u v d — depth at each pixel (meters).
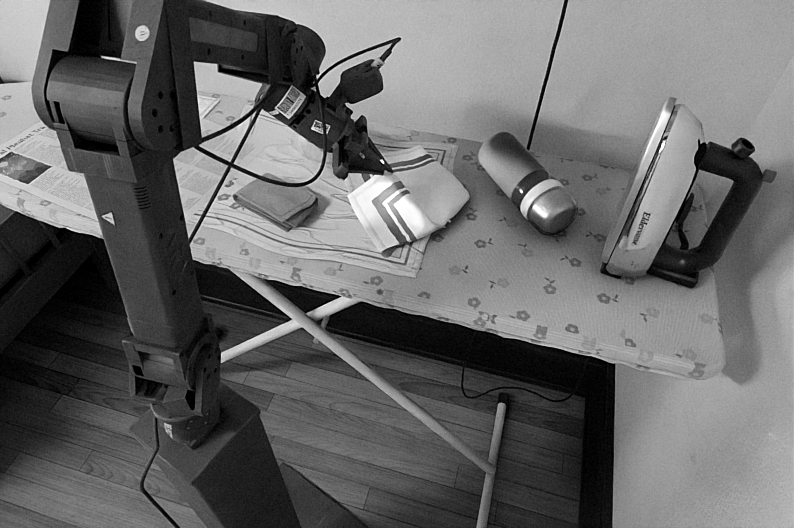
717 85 0.858
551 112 0.969
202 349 0.538
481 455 1.423
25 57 1.228
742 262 0.813
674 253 0.691
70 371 1.561
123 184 0.406
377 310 1.530
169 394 0.553
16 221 1.372
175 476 0.635
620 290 0.697
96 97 0.365
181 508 1.319
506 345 1.477
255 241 0.739
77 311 1.703
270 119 0.934
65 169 0.829
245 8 0.989
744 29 0.791
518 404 1.523
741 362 0.748
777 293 0.695
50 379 1.543
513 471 1.397
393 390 1.199
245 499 0.707
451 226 0.769
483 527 1.281
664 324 0.662
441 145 0.895
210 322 0.550
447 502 1.342
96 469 1.377
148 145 0.382
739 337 0.770
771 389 0.660
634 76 0.883
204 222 0.762
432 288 0.692
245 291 1.647
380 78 0.663
